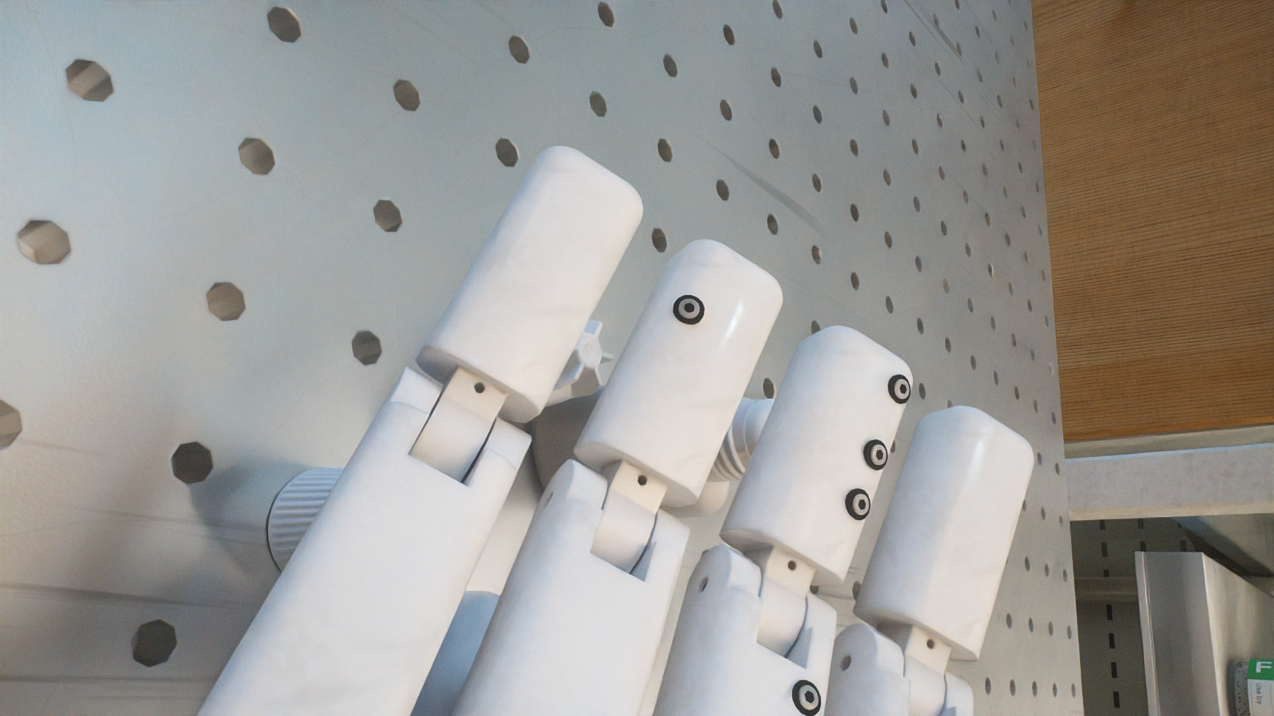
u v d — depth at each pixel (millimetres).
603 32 230
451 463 94
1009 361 426
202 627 136
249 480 145
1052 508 442
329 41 168
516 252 100
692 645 100
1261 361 688
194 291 143
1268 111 734
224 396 144
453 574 85
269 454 148
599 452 103
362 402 162
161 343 138
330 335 159
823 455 108
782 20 305
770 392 268
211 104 149
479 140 193
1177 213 755
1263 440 726
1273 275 699
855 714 103
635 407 102
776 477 107
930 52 407
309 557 80
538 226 102
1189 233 745
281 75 160
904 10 390
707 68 265
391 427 90
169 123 143
